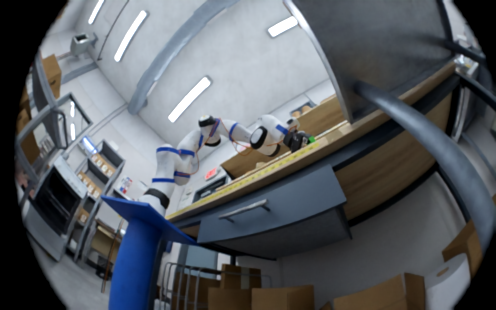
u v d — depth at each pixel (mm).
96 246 766
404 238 449
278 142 595
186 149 713
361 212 680
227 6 1230
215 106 2594
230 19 1567
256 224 342
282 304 376
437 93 175
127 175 1880
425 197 465
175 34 1349
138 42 1480
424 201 459
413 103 249
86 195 688
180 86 2262
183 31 1336
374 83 259
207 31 1667
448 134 269
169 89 2267
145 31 1378
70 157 826
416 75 208
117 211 351
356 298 230
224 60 2042
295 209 307
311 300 314
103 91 1647
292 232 376
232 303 374
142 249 290
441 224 276
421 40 123
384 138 284
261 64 2119
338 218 338
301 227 353
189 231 775
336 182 285
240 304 395
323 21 184
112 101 1883
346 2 140
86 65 1052
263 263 939
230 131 764
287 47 1916
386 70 229
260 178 435
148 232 343
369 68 237
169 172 561
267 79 2297
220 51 1931
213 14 1272
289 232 374
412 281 107
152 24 1329
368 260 532
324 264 692
